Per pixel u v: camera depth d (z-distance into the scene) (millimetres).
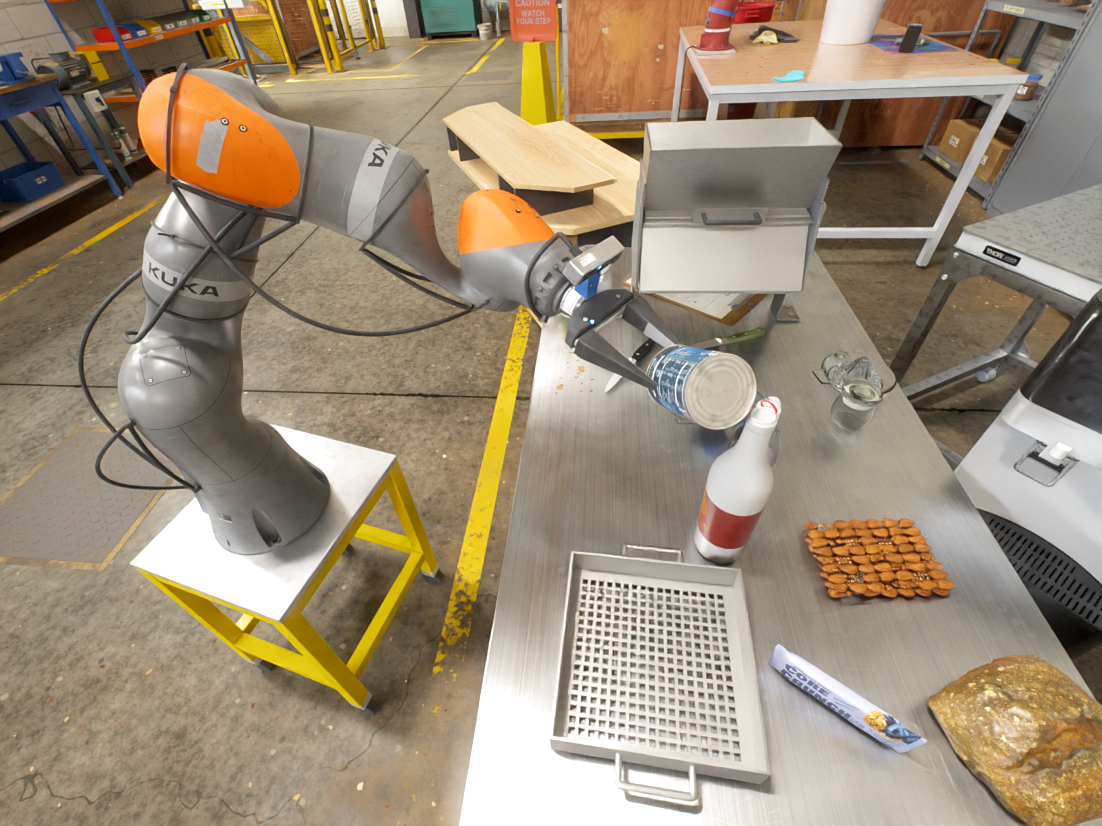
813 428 954
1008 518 965
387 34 10578
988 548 760
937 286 1550
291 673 1412
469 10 9484
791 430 954
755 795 563
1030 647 657
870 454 902
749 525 690
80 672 1446
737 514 670
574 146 2315
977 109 3897
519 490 888
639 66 3894
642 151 4433
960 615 691
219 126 565
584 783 580
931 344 2295
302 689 1380
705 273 1064
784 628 692
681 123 1042
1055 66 3230
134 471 2000
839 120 3813
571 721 625
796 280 1047
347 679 1173
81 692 1406
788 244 1034
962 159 3560
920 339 1663
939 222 2594
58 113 4302
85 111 4064
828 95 2274
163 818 1190
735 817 550
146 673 1434
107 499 1902
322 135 623
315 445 1230
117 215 4028
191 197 692
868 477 866
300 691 1376
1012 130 3418
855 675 645
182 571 999
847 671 649
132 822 1188
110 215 4037
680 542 796
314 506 1063
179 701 1375
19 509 1892
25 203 3766
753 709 595
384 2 10210
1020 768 520
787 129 1025
